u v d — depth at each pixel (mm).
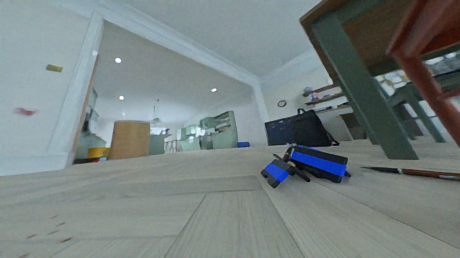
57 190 274
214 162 552
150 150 3590
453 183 146
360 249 71
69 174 556
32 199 222
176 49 2081
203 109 6257
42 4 1183
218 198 159
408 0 420
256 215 114
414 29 282
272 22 2038
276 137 2864
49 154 916
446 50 633
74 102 1095
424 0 229
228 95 4800
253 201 142
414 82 337
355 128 2149
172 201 162
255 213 117
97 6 1505
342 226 91
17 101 912
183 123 9017
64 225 124
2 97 877
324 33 433
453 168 200
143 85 3598
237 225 102
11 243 103
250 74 3457
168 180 281
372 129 333
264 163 408
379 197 128
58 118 996
